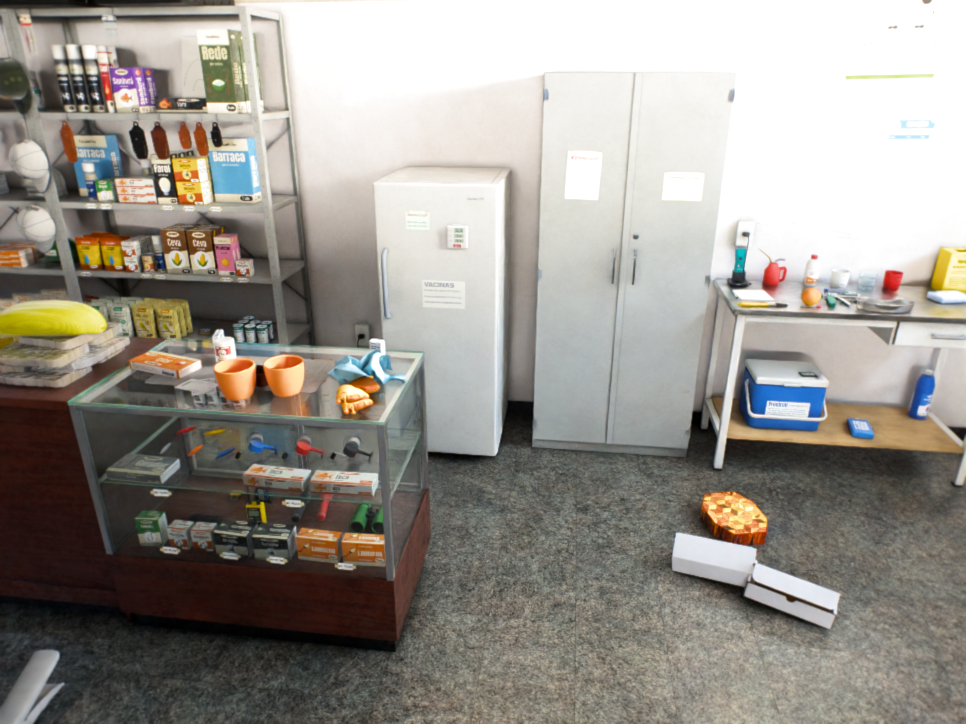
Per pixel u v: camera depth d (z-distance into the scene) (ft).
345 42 10.991
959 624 7.986
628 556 9.125
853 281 11.330
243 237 12.495
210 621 7.619
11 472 7.316
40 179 11.114
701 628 7.926
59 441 7.068
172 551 7.334
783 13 10.024
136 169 12.279
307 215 12.172
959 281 10.606
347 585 7.150
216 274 11.470
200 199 11.004
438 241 9.936
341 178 11.837
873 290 10.890
